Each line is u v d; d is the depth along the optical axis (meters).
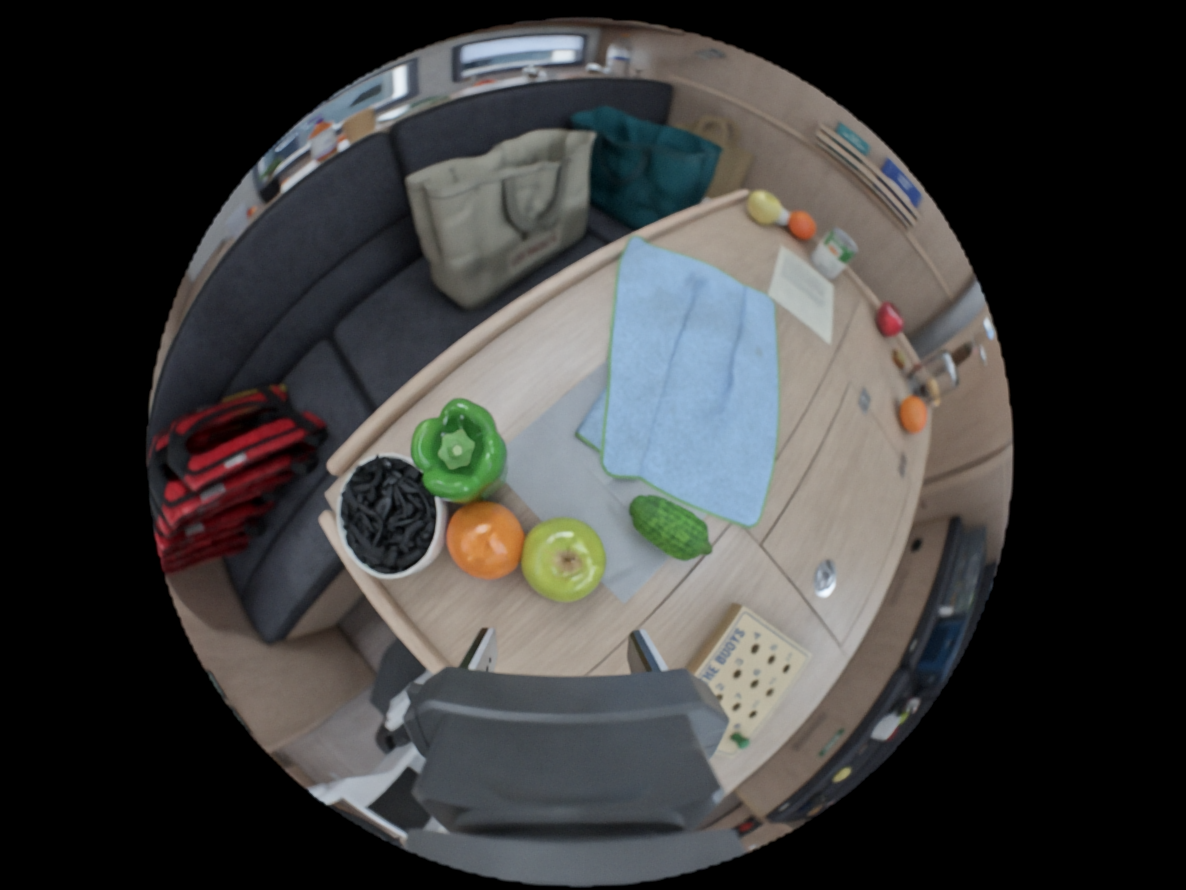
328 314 0.650
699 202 0.694
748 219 0.528
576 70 0.666
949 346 0.533
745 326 0.422
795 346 0.439
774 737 0.283
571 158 0.479
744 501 0.366
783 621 0.332
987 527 0.481
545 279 0.733
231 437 0.455
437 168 0.447
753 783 0.711
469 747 0.063
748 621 0.308
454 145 0.514
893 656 0.692
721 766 0.270
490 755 0.061
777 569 0.349
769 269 0.484
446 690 0.086
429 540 0.281
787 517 0.367
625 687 0.095
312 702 0.460
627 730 0.075
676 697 0.087
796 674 0.291
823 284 0.501
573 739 0.072
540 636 0.313
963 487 0.690
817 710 0.857
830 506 0.377
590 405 0.380
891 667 0.653
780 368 0.423
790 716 0.293
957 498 0.748
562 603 0.324
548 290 0.400
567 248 0.773
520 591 0.324
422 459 0.241
